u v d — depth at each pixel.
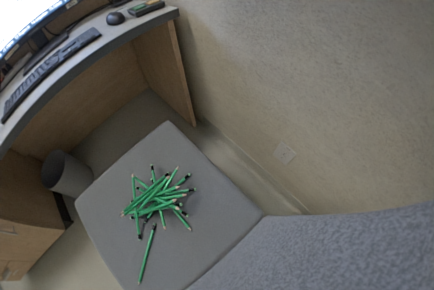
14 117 0.276
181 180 0.453
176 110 1.129
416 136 0.177
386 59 0.166
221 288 0.149
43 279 0.608
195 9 0.424
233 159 0.986
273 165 0.744
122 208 0.433
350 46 0.209
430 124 0.139
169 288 0.336
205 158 0.494
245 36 0.382
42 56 0.395
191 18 0.469
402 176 0.241
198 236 0.398
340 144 0.371
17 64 0.415
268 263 0.130
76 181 0.801
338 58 0.244
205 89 0.756
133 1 0.531
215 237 0.395
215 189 0.450
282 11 0.261
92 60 0.361
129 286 0.333
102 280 0.679
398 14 0.100
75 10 0.514
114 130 1.120
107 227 0.407
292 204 0.838
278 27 0.297
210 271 0.228
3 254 0.330
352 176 0.392
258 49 0.384
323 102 0.341
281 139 0.572
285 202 0.858
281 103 0.458
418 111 0.155
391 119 0.216
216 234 0.398
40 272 0.629
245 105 0.607
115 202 0.440
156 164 0.489
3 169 0.454
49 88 0.307
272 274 0.110
